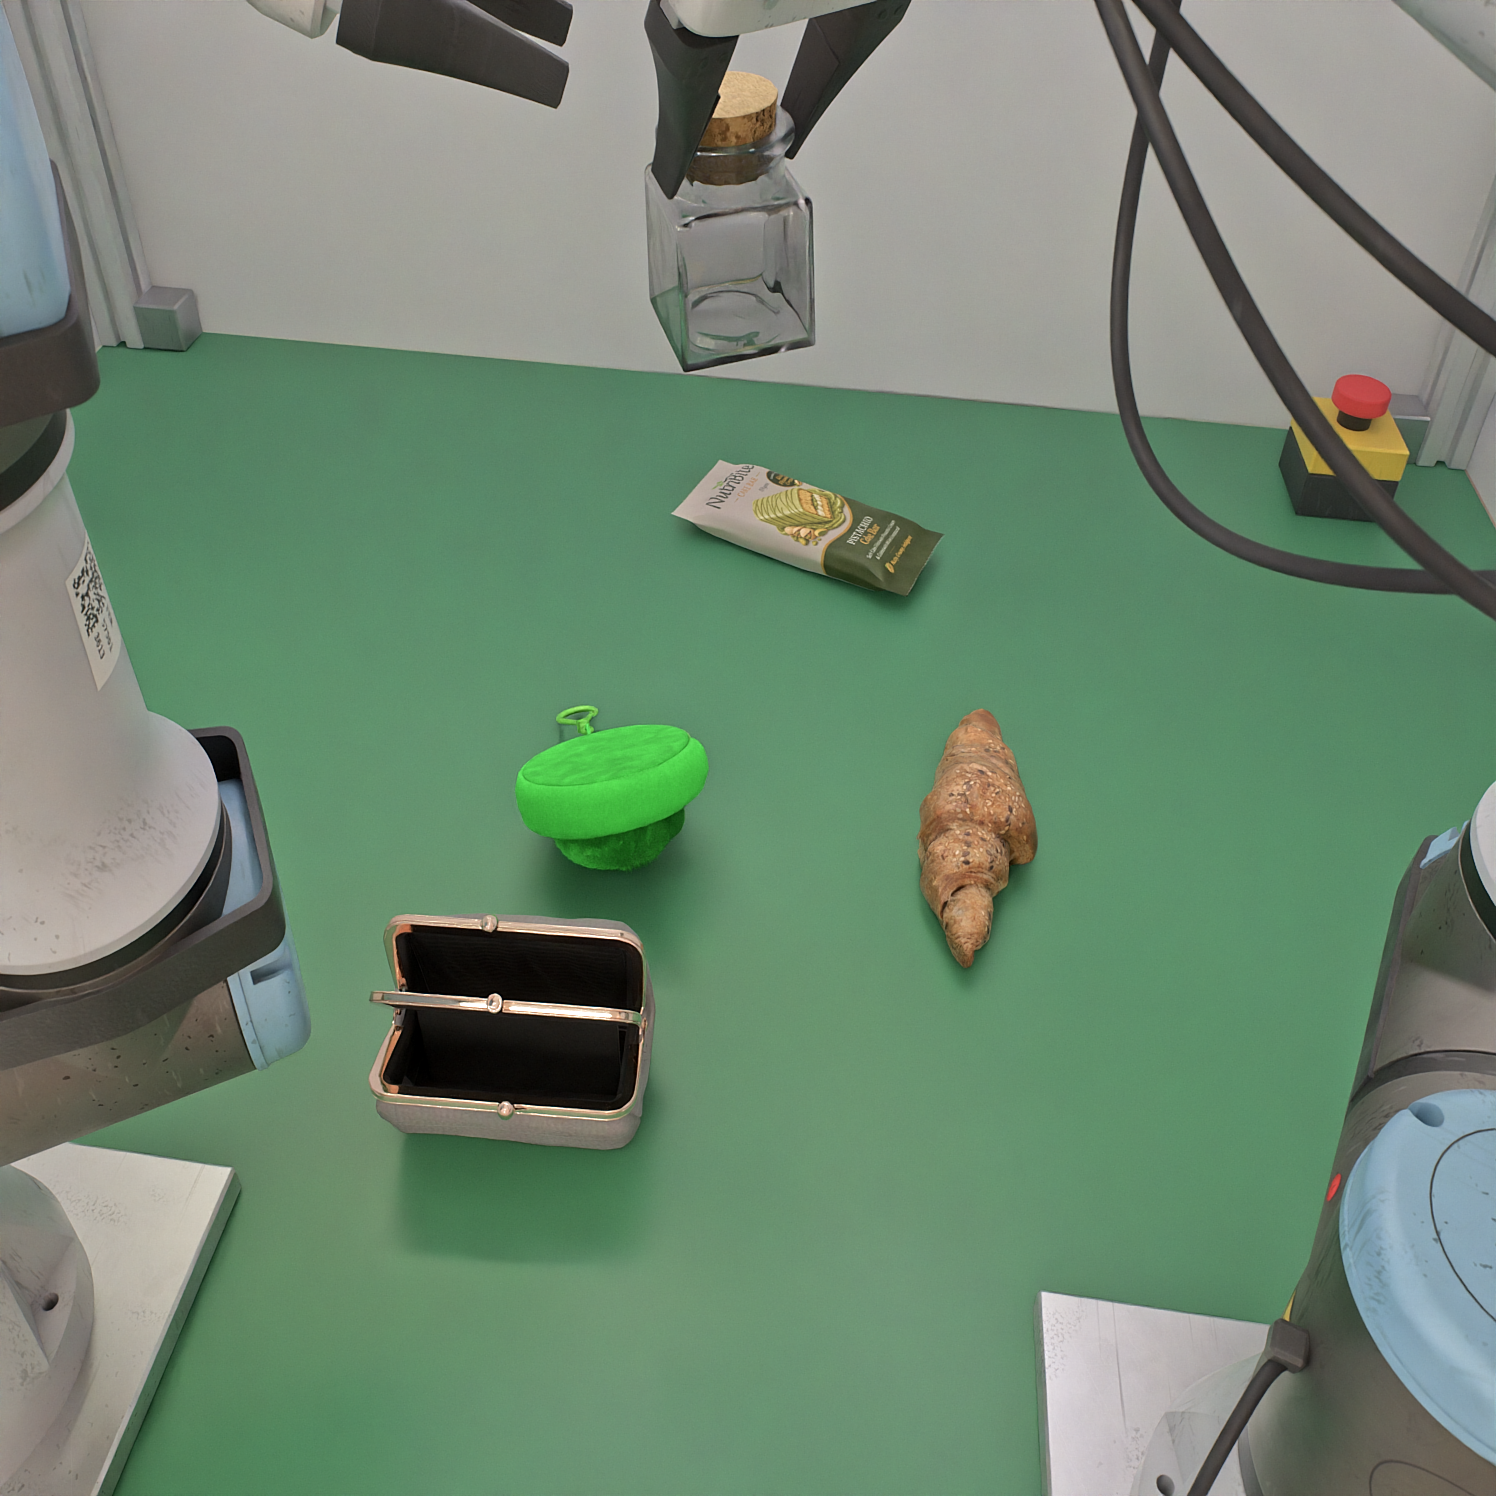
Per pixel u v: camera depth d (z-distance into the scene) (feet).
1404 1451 1.054
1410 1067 1.264
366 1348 1.704
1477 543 3.091
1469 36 0.718
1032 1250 1.817
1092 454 3.349
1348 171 3.076
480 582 2.906
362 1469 1.600
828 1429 1.643
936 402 3.528
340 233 3.515
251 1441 1.621
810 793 2.451
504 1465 1.606
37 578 1.021
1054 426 3.448
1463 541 3.096
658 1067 2.017
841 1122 1.955
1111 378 3.451
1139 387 3.455
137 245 3.590
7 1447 1.520
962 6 2.986
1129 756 2.541
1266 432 3.446
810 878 2.300
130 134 3.436
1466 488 3.266
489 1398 1.662
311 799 2.416
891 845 2.360
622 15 3.098
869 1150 1.923
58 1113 1.320
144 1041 1.313
